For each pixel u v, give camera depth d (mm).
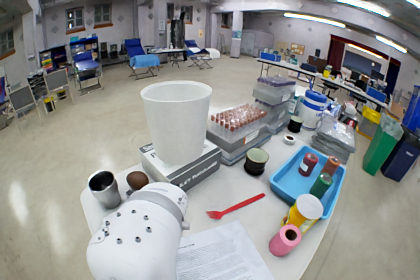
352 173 1554
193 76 4842
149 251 101
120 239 99
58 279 583
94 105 2934
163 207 159
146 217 128
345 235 941
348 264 726
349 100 4590
